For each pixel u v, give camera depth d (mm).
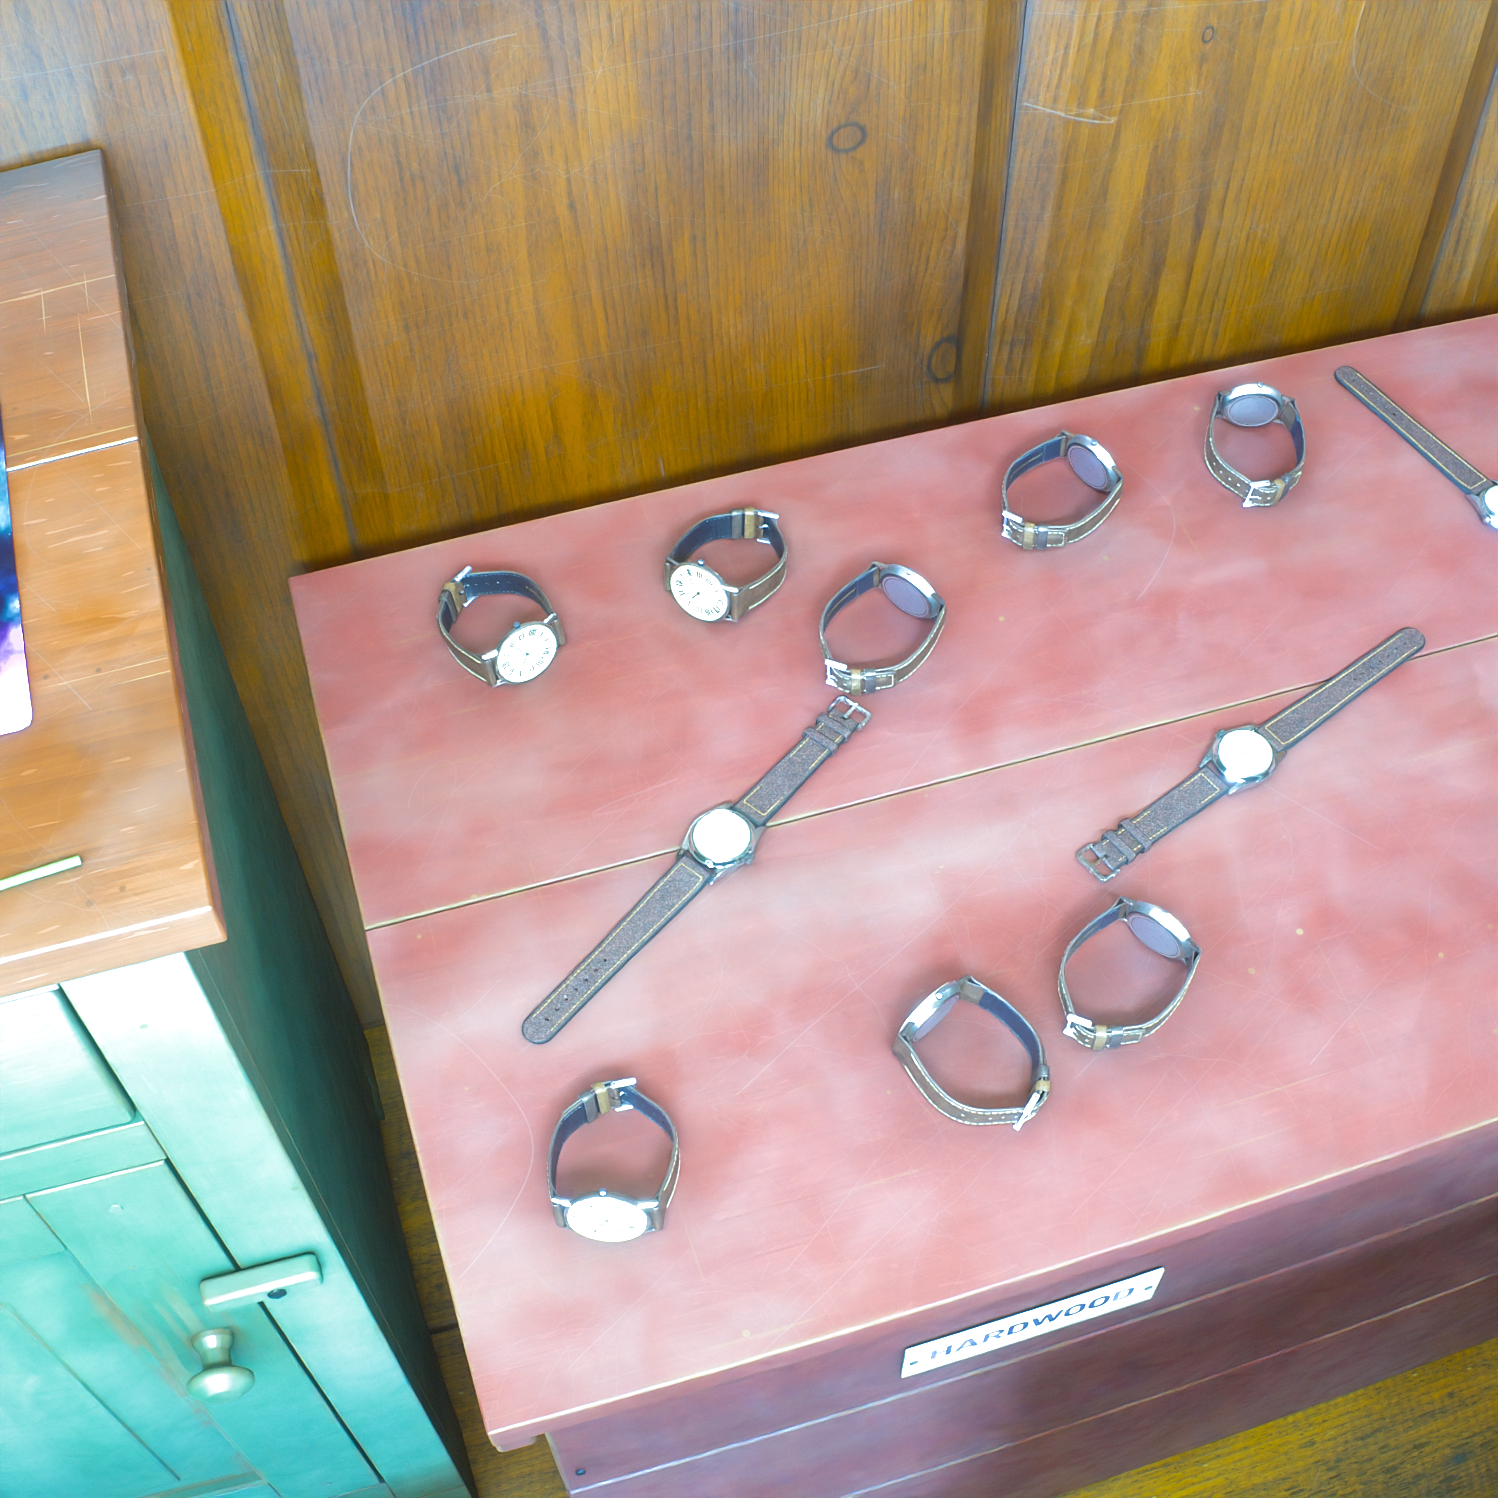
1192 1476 1346
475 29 862
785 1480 1048
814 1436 991
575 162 940
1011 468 1056
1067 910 922
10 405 749
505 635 974
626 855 939
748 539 1053
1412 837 946
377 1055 1536
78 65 811
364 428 1040
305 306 968
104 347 767
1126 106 1015
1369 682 998
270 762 1234
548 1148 851
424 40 859
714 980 900
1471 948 910
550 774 965
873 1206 837
